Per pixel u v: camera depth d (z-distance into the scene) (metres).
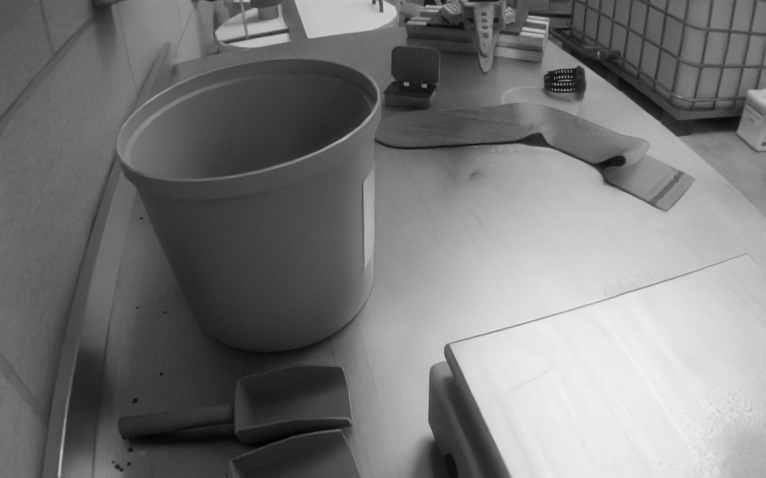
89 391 0.314
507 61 0.748
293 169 0.267
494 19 0.548
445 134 0.574
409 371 0.347
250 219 0.281
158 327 0.379
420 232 0.454
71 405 0.281
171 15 0.956
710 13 1.975
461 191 0.497
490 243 0.440
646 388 0.230
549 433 0.217
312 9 1.481
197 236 0.289
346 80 0.369
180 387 0.338
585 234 0.445
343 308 0.365
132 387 0.337
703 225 0.451
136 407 0.324
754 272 0.284
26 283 0.300
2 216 0.278
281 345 0.356
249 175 0.259
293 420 0.287
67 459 0.255
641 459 0.202
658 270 0.408
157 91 0.669
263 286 0.316
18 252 0.295
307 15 1.432
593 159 0.531
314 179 0.284
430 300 0.394
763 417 0.209
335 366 0.321
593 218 0.462
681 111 2.296
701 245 0.430
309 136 0.413
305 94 0.392
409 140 0.566
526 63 0.743
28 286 0.303
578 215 0.466
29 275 0.307
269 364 0.353
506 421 0.223
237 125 0.404
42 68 0.353
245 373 0.348
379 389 0.337
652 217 0.461
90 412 0.306
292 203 0.284
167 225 0.294
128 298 0.403
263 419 0.316
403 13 3.141
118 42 0.580
